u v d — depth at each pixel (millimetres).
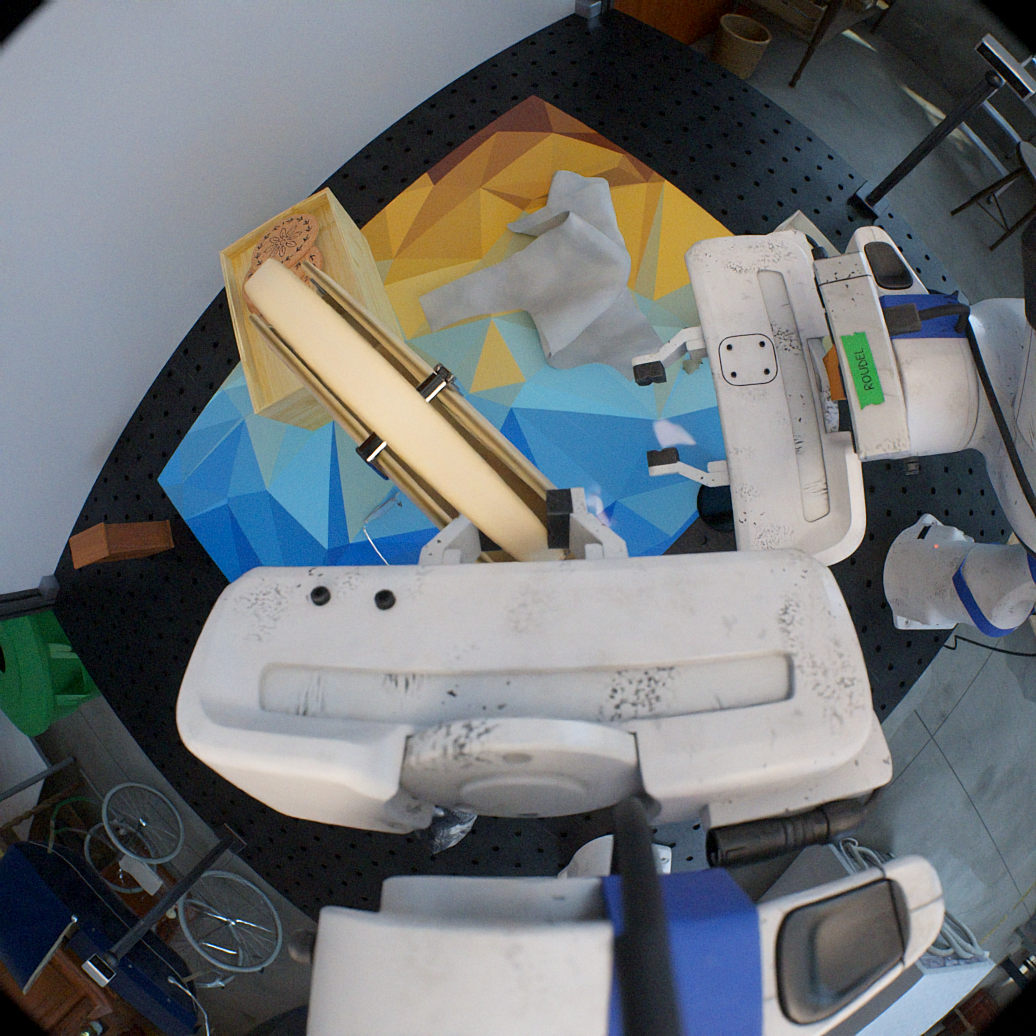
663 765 93
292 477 654
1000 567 360
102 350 526
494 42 576
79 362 499
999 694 1339
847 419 587
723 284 236
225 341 659
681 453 610
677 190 595
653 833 629
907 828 1392
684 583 132
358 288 488
